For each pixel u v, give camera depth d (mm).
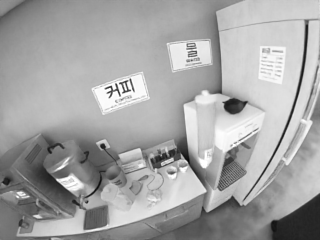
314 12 145
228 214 1069
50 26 402
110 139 875
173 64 769
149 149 1024
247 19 449
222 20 607
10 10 222
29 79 478
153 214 591
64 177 480
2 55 320
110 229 543
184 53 754
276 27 333
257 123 560
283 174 1181
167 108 917
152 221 684
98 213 601
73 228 517
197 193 653
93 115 749
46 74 517
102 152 902
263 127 646
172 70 788
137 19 564
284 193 972
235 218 1001
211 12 652
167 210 601
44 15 353
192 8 609
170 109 930
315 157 1086
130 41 619
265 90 554
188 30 684
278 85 461
